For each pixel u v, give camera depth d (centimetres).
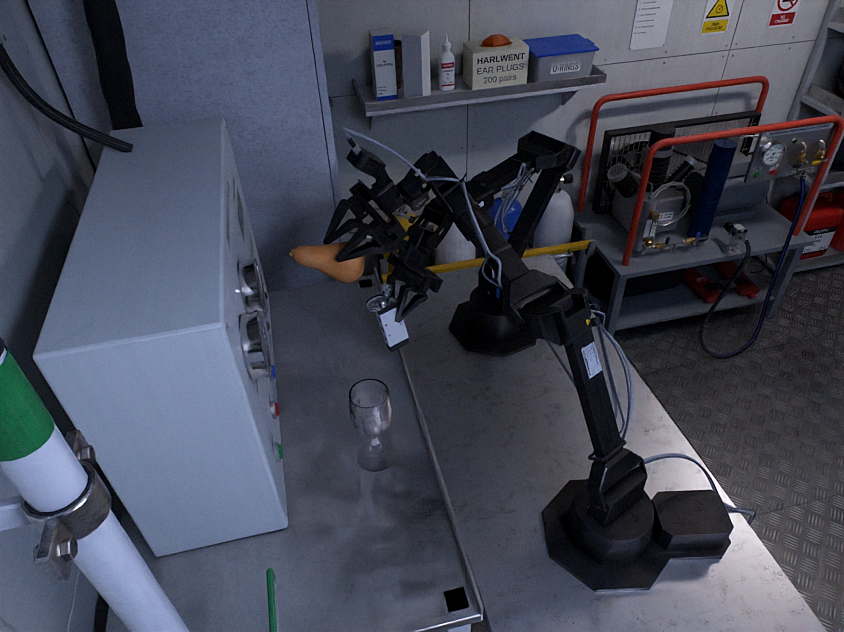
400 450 109.1
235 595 90.2
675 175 255.7
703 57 254.8
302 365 126.0
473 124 249.9
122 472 81.1
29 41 109.6
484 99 217.1
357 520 98.9
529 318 88.5
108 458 78.9
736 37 252.5
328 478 105.1
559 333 88.3
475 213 96.9
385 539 96.2
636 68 251.0
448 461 116.9
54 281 102.0
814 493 216.4
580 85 222.2
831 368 261.3
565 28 233.8
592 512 97.4
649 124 256.4
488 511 108.6
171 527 90.9
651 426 121.7
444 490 100.2
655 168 246.8
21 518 37.1
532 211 132.0
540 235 260.7
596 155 273.0
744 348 270.0
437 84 227.8
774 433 236.6
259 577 92.2
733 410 245.8
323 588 90.6
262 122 133.8
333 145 141.1
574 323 87.2
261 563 93.9
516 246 133.9
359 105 234.1
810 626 92.2
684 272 277.5
